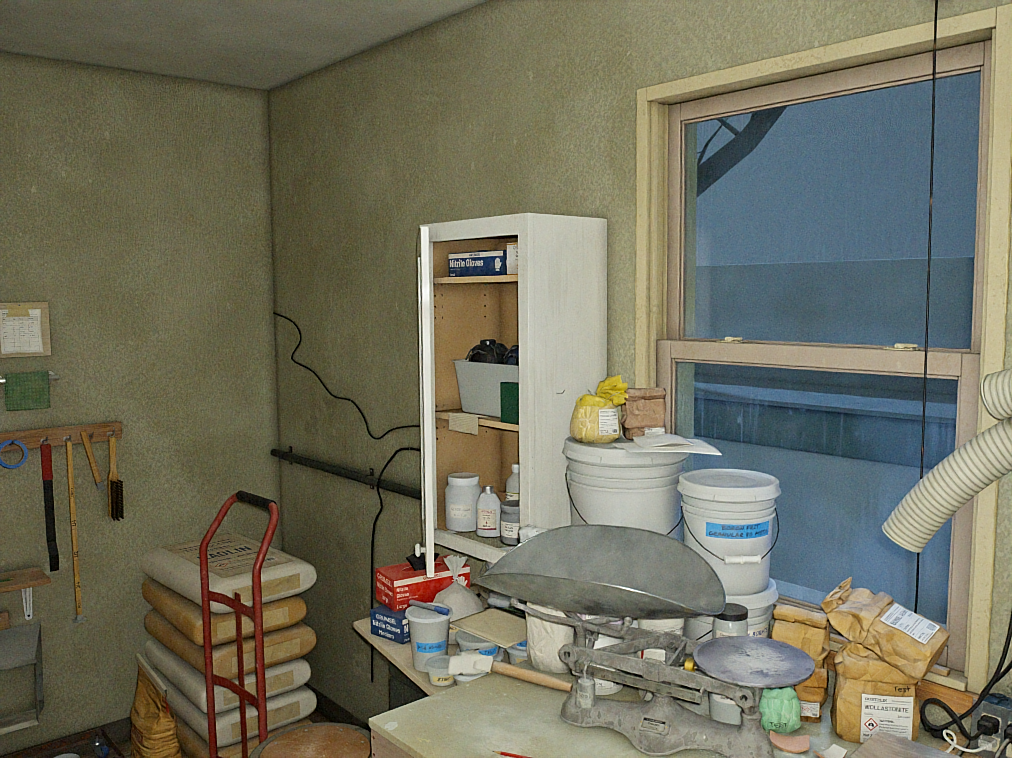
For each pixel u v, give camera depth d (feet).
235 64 10.829
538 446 7.227
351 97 10.601
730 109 6.838
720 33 6.590
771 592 6.204
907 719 5.469
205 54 10.357
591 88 7.626
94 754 11.207
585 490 6.634
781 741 5.580
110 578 11.292
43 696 10.835
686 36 6.827
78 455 10.936
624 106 7.357
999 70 5.123
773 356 6.556
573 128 7.824
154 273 11.409
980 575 5.408
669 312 7.435
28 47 9.914
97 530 11.147
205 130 11.722
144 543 11.556
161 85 11.296
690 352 7.139
